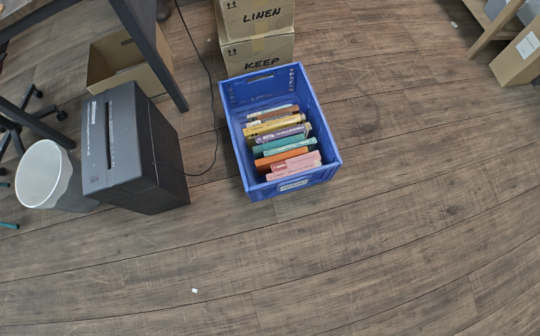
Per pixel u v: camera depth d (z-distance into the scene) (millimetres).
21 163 751
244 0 738
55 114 1139
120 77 937
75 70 1217
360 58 1211
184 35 1257
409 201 1018
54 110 1044
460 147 1086
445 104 1148
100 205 1009
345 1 1333
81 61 1234
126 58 1155
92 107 677
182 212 1006
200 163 1060
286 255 964
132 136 649
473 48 1172
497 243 963
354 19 1290
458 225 989
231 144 1082
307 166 912
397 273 941
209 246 971
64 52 1263
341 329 887
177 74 1184
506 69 1120
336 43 1236
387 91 1160
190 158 1066
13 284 894
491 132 1112
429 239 975
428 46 1251
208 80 1171
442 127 1113
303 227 992
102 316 883
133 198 747
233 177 1045
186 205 1013
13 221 979
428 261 951
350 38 1248
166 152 869
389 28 1278
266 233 986
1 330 823
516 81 1151
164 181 775
